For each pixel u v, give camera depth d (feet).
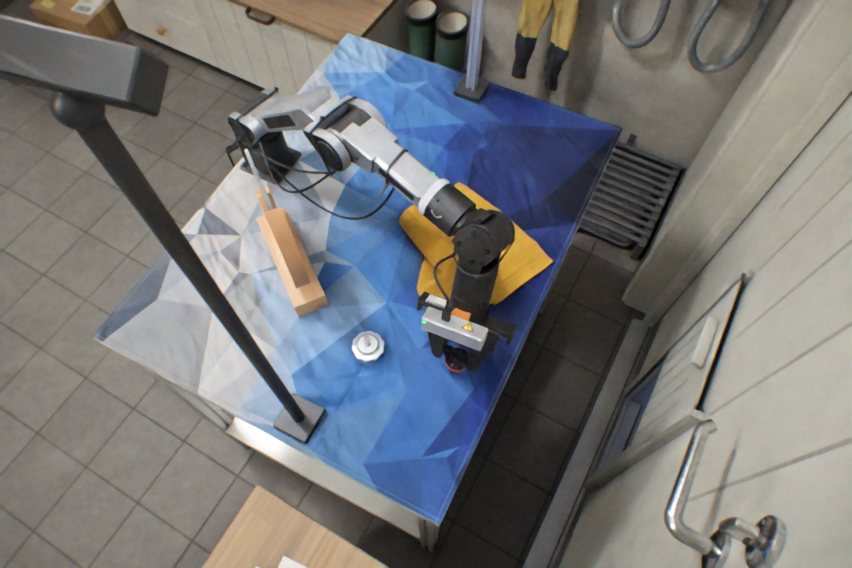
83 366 5.974
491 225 2.485
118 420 5.707
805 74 3.449
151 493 5.382
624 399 5.633
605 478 4.515
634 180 7.047
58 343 6.097
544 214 3.556
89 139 1.111
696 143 6.466
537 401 5.775
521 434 5.622
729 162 4.196
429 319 2.611
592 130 3.873
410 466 2.854
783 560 1.655
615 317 6.203
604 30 5.954
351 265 3.394
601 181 6.679
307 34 6.288
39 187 7.066
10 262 6.567
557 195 3.623
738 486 2.185
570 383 5.861
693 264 5.016
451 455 2.878
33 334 6.147
